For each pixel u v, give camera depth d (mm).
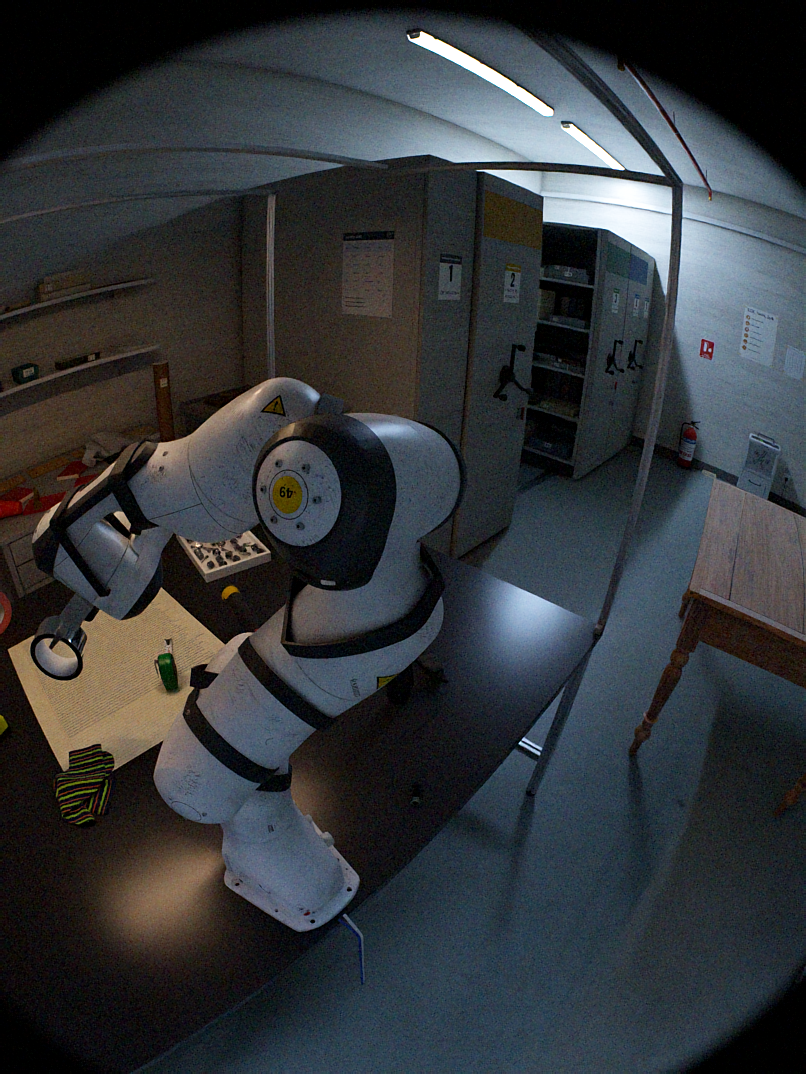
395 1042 945
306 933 639
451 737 980
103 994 484
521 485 3823
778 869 1244
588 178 3797
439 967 1150
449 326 2069
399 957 1179
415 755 942
